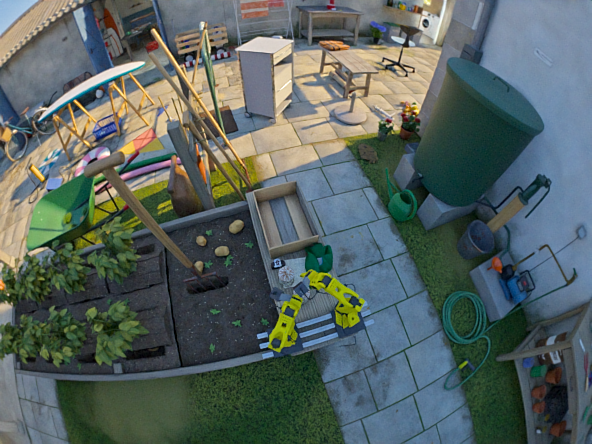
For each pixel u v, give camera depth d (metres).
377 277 1.729
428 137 1.546
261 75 2.106
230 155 2.368
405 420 1.182
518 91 1.068
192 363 1.042
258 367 1.431
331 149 2.389
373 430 1.171
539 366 0.935
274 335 0.833
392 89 3.100
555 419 0.566
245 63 2.041
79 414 1.073
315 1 3.576
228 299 1.221
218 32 3.398
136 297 1.183
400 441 1.099
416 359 1.405
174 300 1.205
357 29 3.763
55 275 0.976
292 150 2.383
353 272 1.751
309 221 1.273
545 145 1.019
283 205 1.385
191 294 1.235
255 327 1.149
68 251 0.983
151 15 4.723
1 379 0.933
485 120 0.998
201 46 1.603
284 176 2.215
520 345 1.159
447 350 1.408
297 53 3.737
